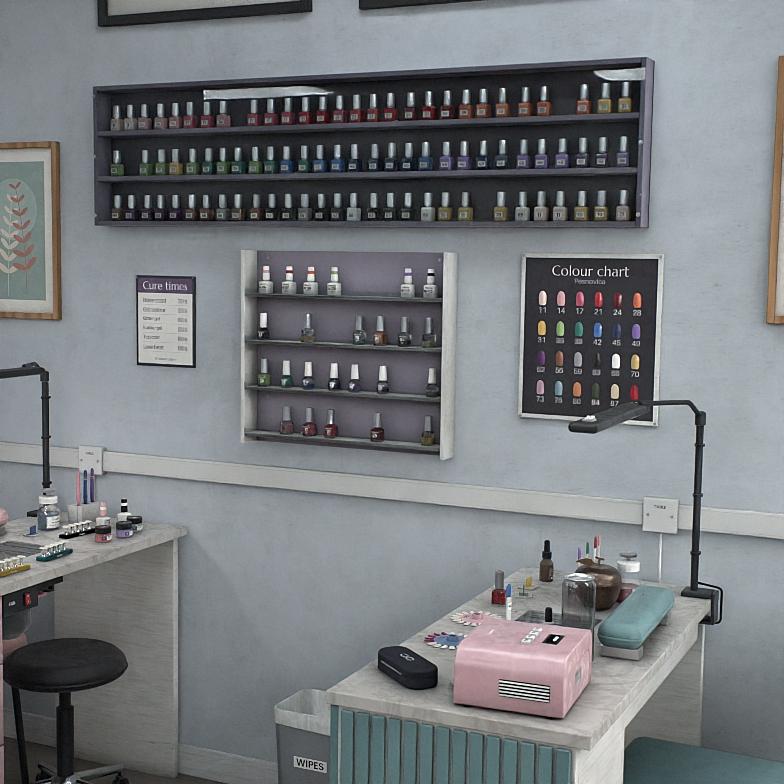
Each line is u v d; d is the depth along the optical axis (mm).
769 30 3016
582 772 2220
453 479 3454
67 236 3927
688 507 3170
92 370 3931
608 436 3262
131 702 3906
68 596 3974
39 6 3897
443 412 3368
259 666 3766
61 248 3940
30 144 3929
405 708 2304
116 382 3896
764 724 3159
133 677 3895
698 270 3132
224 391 3736
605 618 2879
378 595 3580
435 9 3361
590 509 3275
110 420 3918
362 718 2341
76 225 3909
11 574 3201
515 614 2900
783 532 3078
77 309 3935
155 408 3844
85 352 3936
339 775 2380
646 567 3250
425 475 3488
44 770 3700
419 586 3524
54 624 4078
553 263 3272
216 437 3762
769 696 3148
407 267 3450
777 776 2754
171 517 3853
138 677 3887
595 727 2204
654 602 2740
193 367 3766
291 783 3496
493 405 3387
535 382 3319
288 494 3675
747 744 3181
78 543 3554
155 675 3860
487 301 3369
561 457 3320
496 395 3381
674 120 3126
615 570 2948
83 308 3925
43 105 3922
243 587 3766
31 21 3914
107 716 3949
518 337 3341
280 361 3641
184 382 3792
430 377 3403
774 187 3020
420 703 2309
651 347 3184
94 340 3918
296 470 3632
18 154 3966
